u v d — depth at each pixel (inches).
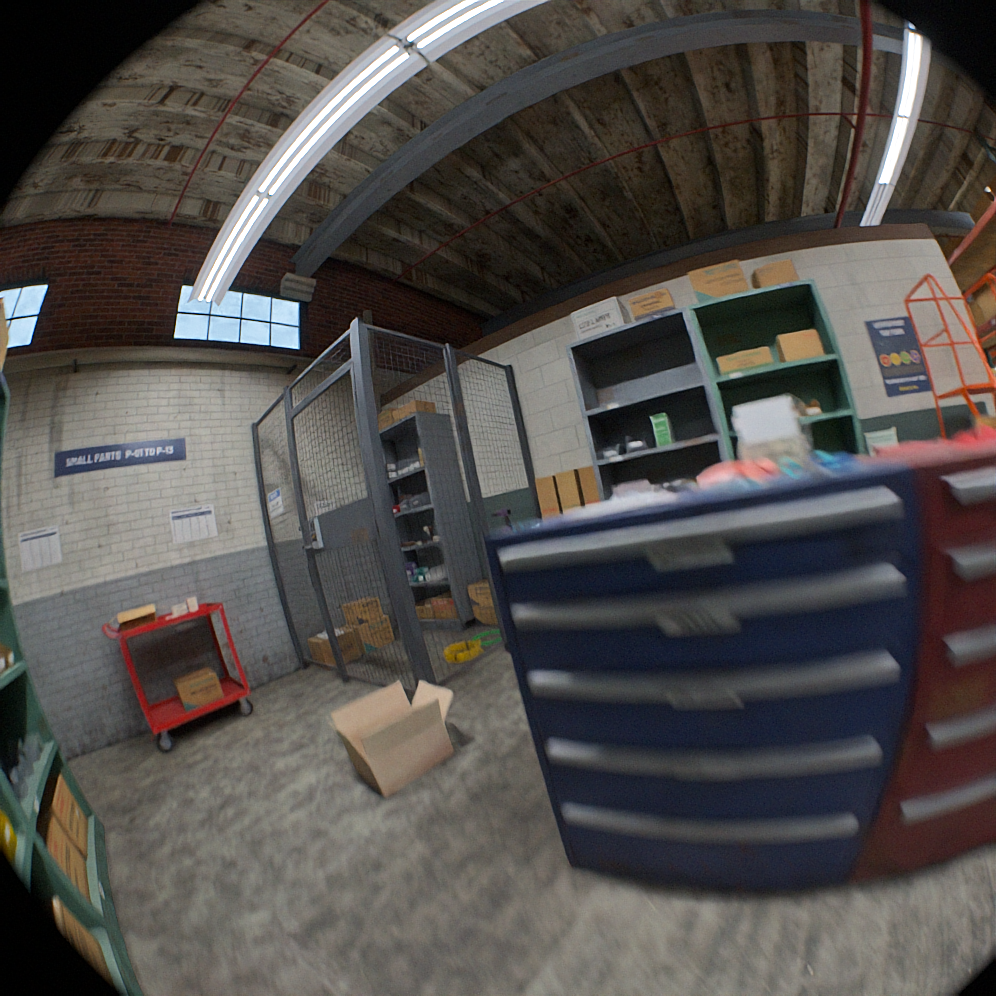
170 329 79.28
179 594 83.29
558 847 35.32
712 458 103.99
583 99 77.98
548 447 130.11
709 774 22.94
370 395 76.70
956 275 80.59
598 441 111.12
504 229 159.35
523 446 131.54
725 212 142.71
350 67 25.06
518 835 38.38
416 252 161.70
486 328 250.20
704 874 24.09
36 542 38.60
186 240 75.46
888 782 16.03
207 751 57.79
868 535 16.45
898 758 15.45
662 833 24.27
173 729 65.92
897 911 9.58
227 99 30.94
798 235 75.85
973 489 11.57
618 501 38.05
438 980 16.66
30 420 34.12
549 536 26.60
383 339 172.64
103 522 61.83
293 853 32.92
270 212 55.27
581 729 27.86
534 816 41.70
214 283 69.45
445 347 101.67
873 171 79.23
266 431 117.50
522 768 53.25
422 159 82.86
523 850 35.57
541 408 129.01
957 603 13.34
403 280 184.06
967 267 69.33
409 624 78.32
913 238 53.92
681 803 24.39
